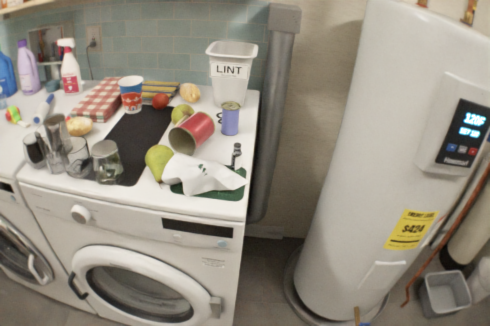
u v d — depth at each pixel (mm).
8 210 820
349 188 971
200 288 865
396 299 1467
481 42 507
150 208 690
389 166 811
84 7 1124
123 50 1251
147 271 794
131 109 994
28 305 1208
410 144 738
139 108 1013
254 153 1520
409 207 830
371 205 907
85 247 835
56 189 698
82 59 1284
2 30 1172
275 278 1609
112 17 1156
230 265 800
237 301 1474
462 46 533
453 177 742
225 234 711
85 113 932
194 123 816
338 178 1030
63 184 695
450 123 628
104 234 789
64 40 991
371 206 908
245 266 1666
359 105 867
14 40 1214
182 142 866
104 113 934
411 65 650
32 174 710
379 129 801
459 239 1510
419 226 866
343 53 1176
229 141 910
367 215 932
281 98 1216
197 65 1275
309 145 1461
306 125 1399
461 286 1379
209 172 760
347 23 1096
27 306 1200
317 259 1228
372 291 1123
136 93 965
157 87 1147
